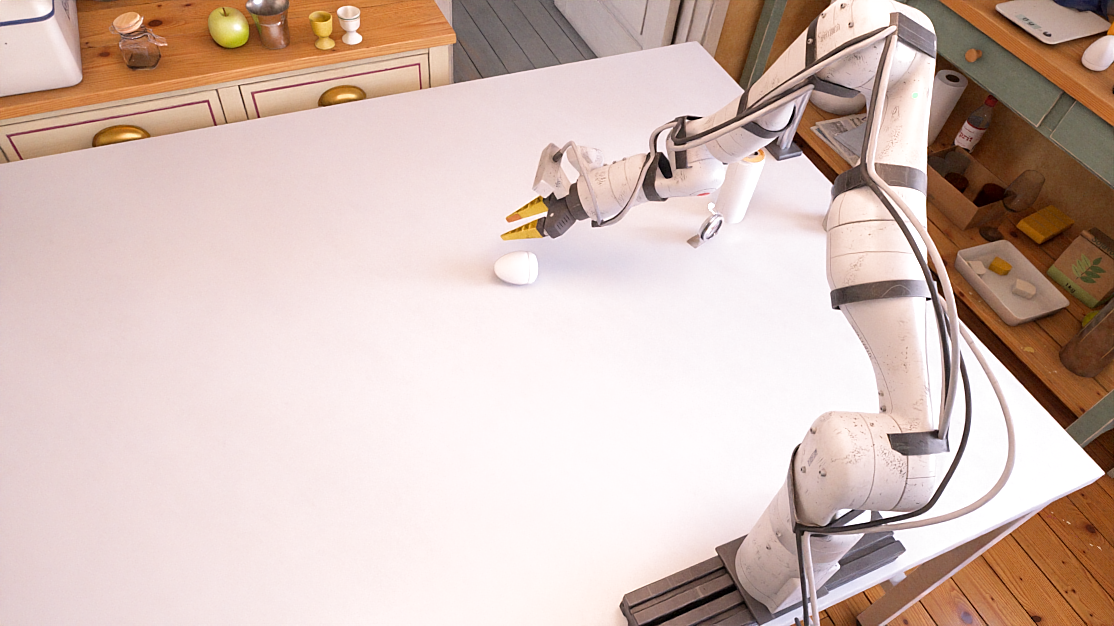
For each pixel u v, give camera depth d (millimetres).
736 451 1101
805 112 2599
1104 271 2039
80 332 1143
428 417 1097
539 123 1551
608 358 1189
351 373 1134
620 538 1004
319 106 1610
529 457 1069
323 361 1144
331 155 1440
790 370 1202
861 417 707
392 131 1499
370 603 927
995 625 1768
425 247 1308
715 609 915
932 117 2444
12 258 1223
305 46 1532
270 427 1067
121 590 914
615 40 2946
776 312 1277
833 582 947
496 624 923
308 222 1324
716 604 918
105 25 1523
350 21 1508
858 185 730
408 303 1227
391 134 1493
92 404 1068
